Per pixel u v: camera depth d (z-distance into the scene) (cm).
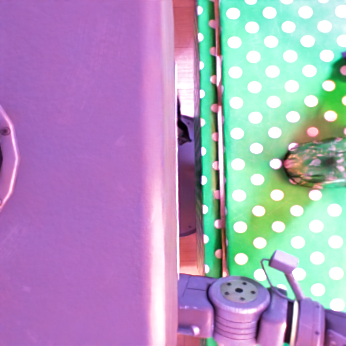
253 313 34.5
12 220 10.1
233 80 52.1
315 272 50.5
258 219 51.1
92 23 10.3
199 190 65.3
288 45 52.1
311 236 50.7
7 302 10.0
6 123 10.0
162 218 10.2
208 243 54.4
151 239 10.0
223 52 52.4
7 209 10.1
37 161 10.1
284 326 33.5
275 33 52.2
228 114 51.9
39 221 10.0
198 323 36.5
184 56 128.6
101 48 10.2
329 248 50.5
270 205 51.1
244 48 52.3
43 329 9.9
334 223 50.7
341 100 51.4
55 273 10.0
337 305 50.1
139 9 10.2
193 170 101.8
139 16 10.2
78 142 10.1
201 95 55.6
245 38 52.3
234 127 51.8
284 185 51.2
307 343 33.1
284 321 33.7
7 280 10.0
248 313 34.4
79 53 10.2
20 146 10.2
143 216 10.0
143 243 9.9
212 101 55.4
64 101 10.2
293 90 51.7
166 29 12.9
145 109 10.1
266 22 52.3
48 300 9.9
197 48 60.6
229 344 36.4
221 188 126.0
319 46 51.9
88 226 10.0
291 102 51.7
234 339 35.9
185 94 128.0
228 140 51.7
